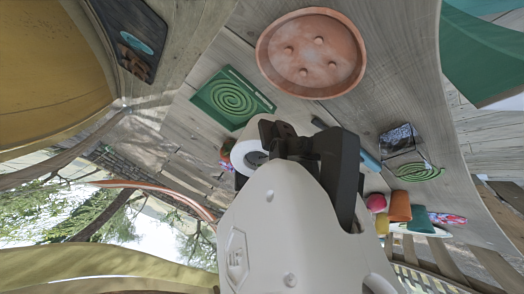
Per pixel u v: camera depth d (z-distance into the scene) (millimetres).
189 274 2219
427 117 250
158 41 999
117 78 1474
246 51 264
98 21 1029
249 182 89
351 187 68
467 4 491
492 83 226
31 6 915
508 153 985
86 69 1210
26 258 1539
